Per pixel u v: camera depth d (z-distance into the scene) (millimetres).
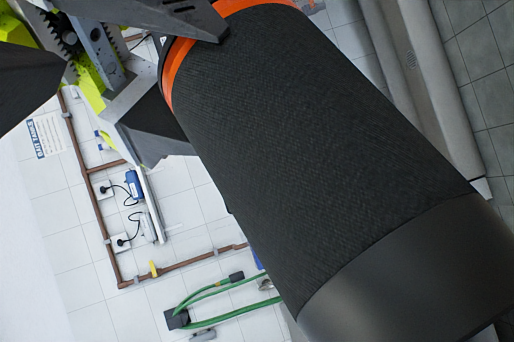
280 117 120
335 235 103
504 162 1716
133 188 2133
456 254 95
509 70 1542
